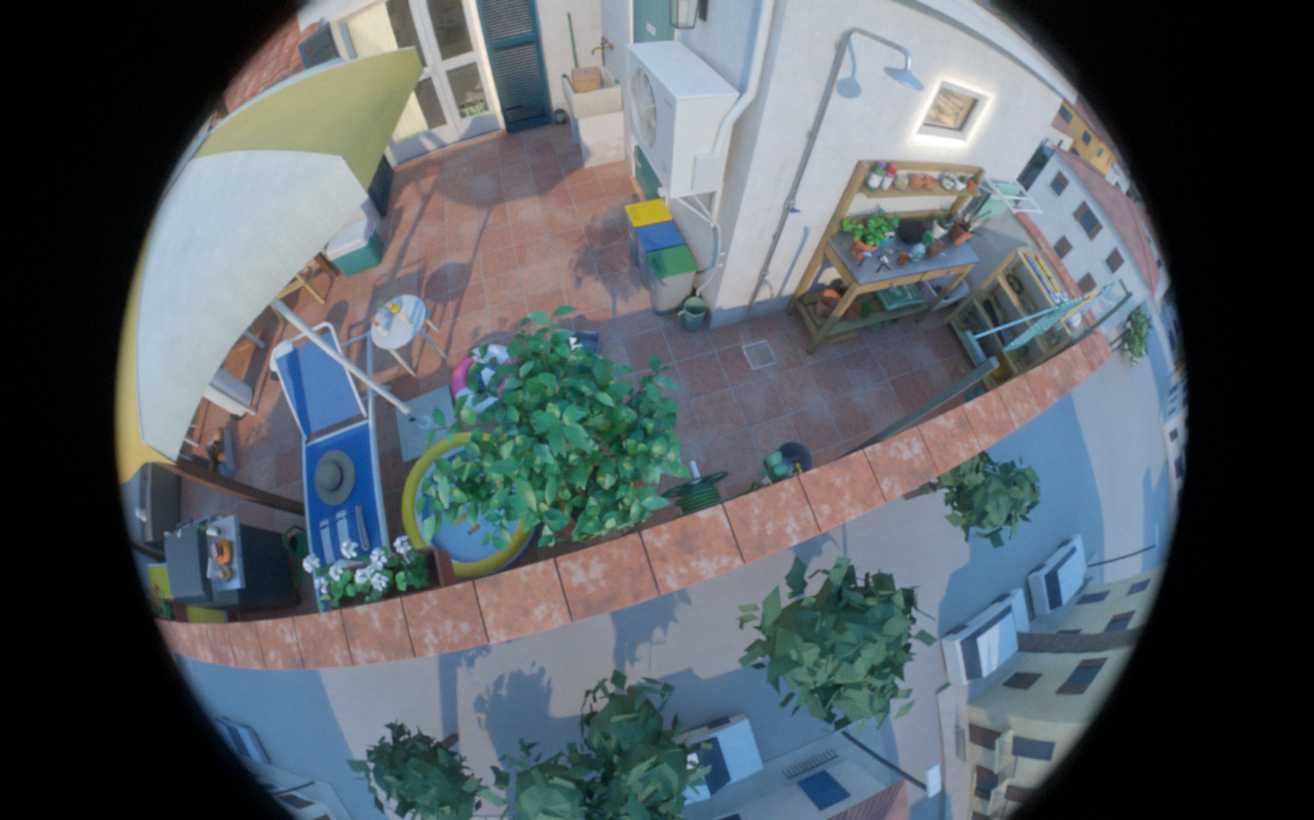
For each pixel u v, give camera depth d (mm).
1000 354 2701
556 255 3061
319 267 3091
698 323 2708
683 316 2725
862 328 2867
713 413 2593
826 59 1089
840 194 1858
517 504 776
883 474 1358
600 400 975
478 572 1992
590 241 3118
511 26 2602
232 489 1417
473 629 1150
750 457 2490
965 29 832
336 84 648
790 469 1759
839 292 2594
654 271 2441
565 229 3169
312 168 524
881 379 2711
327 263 2866
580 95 2749
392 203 3377
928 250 2079
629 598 1205
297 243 571
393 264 3058
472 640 1136
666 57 1432
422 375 2664
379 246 3041
